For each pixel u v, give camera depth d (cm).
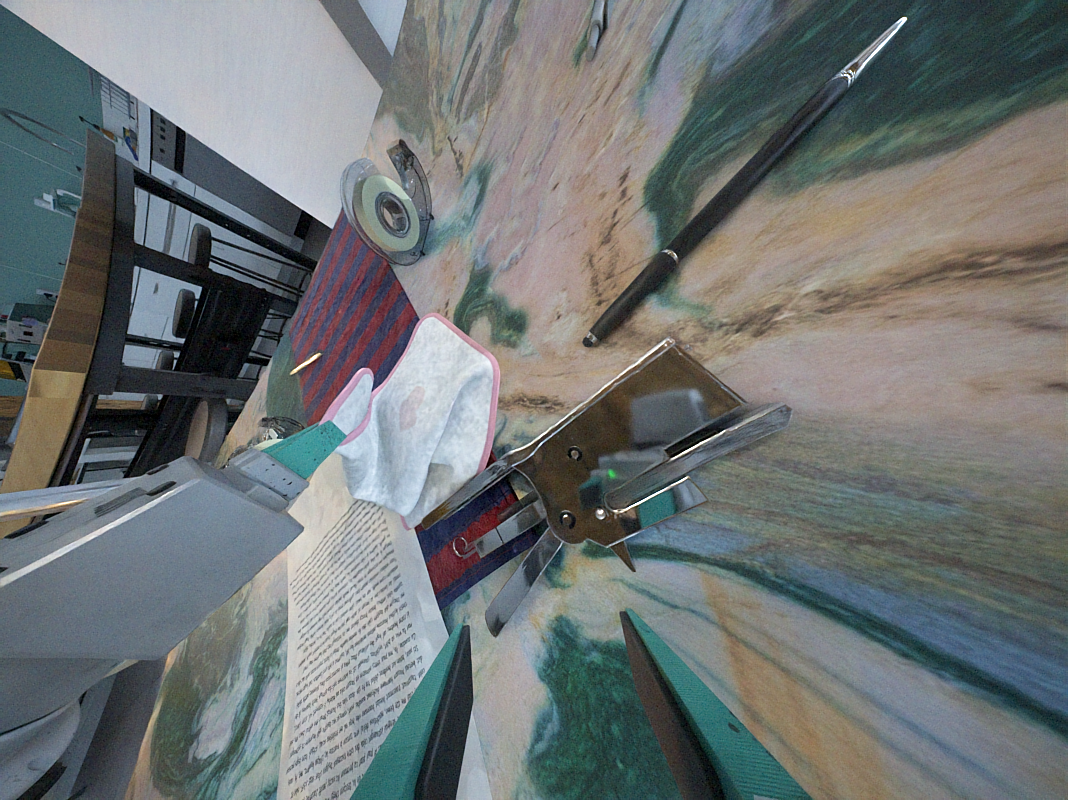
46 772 12.2
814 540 10.1
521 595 14.5
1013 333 9.0
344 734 24.5
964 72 10.3
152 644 10.9
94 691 448.0
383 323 30.0
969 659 8.9
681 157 14.1
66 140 253.0
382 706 22.2
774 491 10.7
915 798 9.3
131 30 46.2
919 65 10.7
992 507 8.8
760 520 10.8
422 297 26.7
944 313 9.5
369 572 25.5
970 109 10.1
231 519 11.9
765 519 10.7
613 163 16.2
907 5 11.2
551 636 15.1
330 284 40.6
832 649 9.9
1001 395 8.9
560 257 17.5
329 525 31.4
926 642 9.2
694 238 12.4
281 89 52.3
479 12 25.1
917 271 9.8
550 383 16.9
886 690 9.5
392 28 53.0
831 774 10.0
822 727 10.0
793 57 12.4
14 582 9.3
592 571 14.1
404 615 21.8
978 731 8.9
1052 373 8.7
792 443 10.6
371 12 51.3
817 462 10.2
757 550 10.8
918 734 9.3
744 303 11.8
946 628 9.0
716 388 10.5
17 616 9.3
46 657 9.8
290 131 55.6
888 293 10.0
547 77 19.9
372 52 51.6
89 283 86.2
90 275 87.8
